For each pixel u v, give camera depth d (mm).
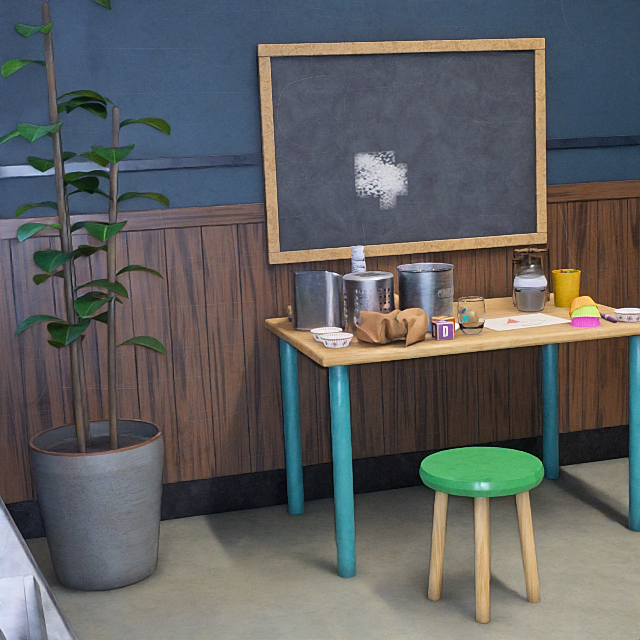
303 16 2846
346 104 2900
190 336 2886
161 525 2903
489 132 3022
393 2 2906
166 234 2830
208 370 2913
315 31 2861
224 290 2893
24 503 2829
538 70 3024
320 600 2396
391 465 3096
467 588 2424
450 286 2619
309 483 3036
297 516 2925
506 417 3177
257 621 2306
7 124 2686
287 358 2867
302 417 3005
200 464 2946
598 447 3272
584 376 3227
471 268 3077
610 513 2844
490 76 2999
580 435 3250
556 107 3079
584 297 2610
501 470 2263
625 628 2201
